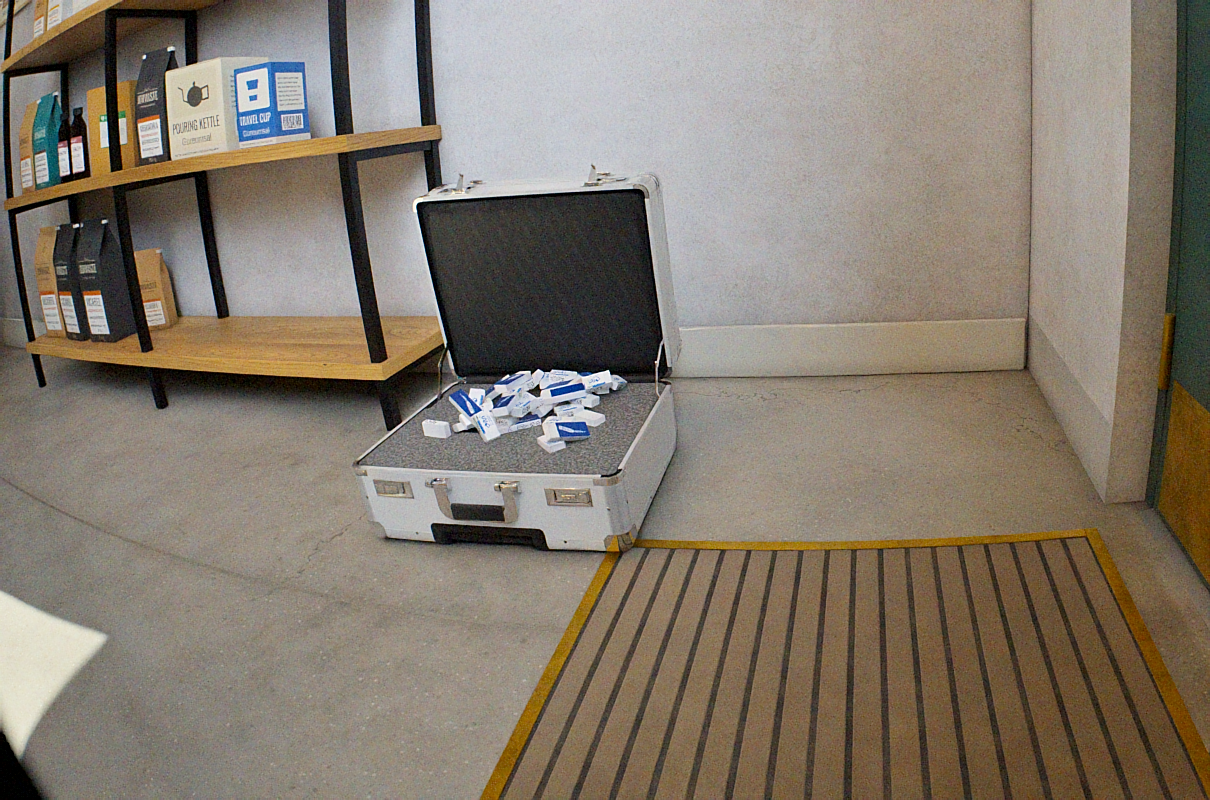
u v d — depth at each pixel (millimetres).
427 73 1304
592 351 1129
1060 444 1158
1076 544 878
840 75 1362
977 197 1423
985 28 1347
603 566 837
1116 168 911
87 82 1267
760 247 1436
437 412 1004
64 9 1007
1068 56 1108
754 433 1225
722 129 1380
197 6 1218
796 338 1462
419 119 1353
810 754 568
